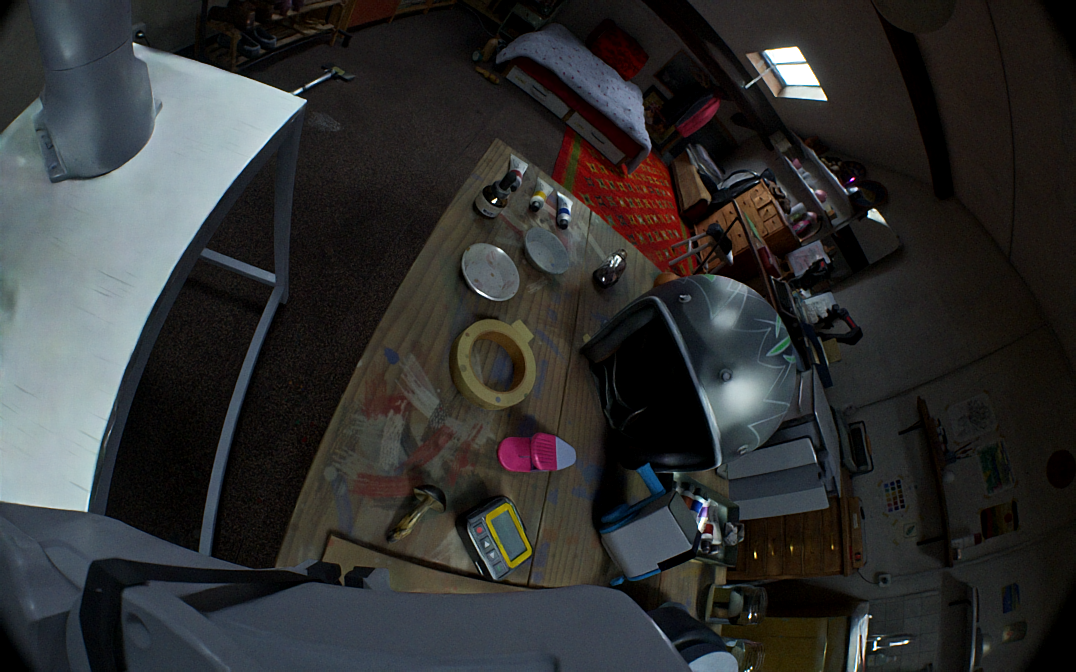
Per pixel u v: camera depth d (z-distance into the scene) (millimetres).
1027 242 605
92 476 125
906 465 1184
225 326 770
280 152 452
